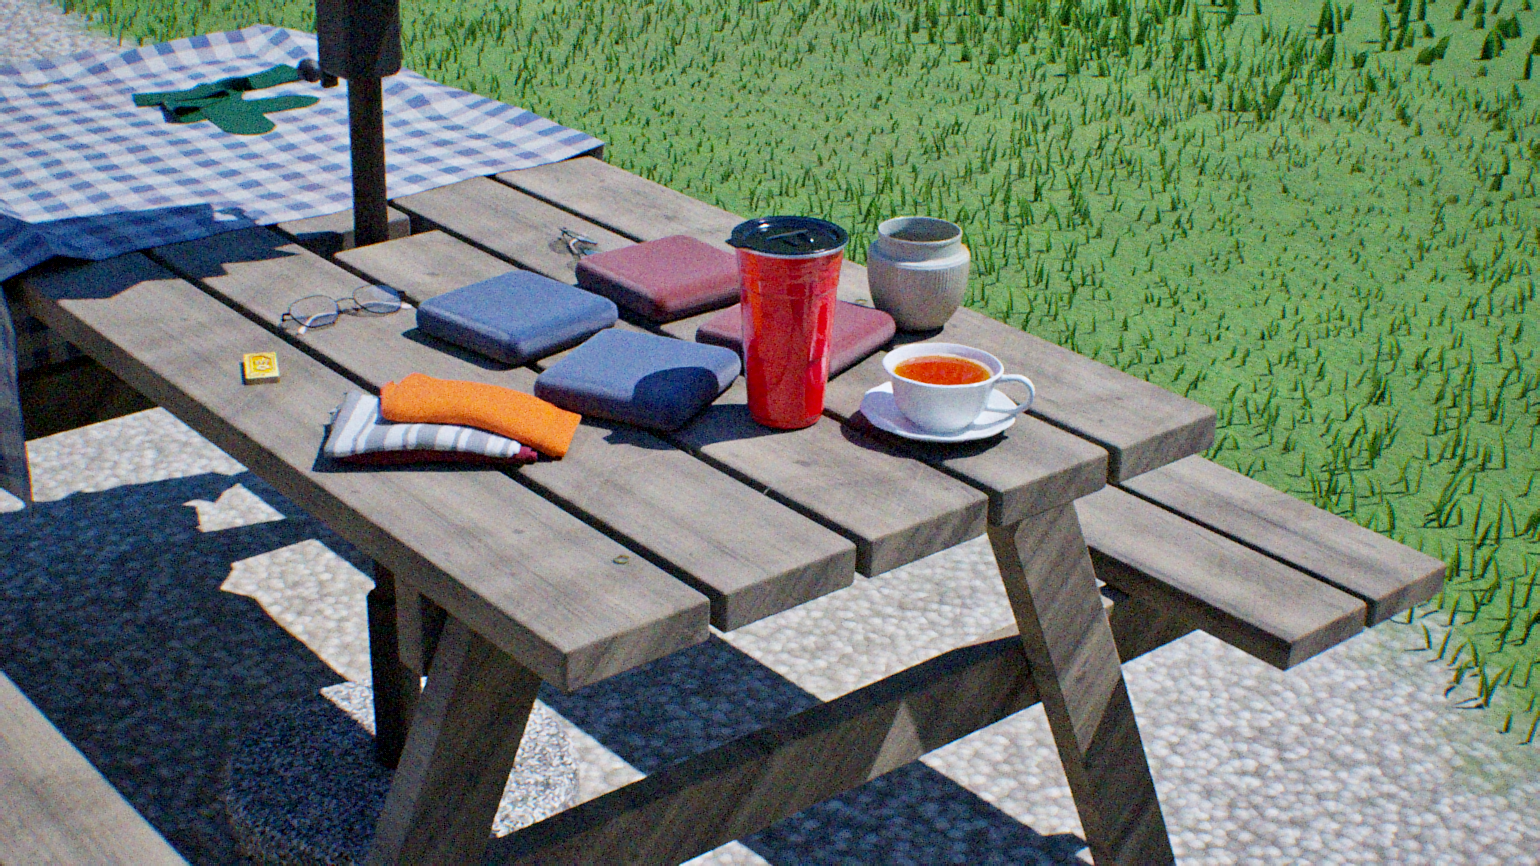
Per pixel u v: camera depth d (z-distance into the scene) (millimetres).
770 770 2145
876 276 2181
